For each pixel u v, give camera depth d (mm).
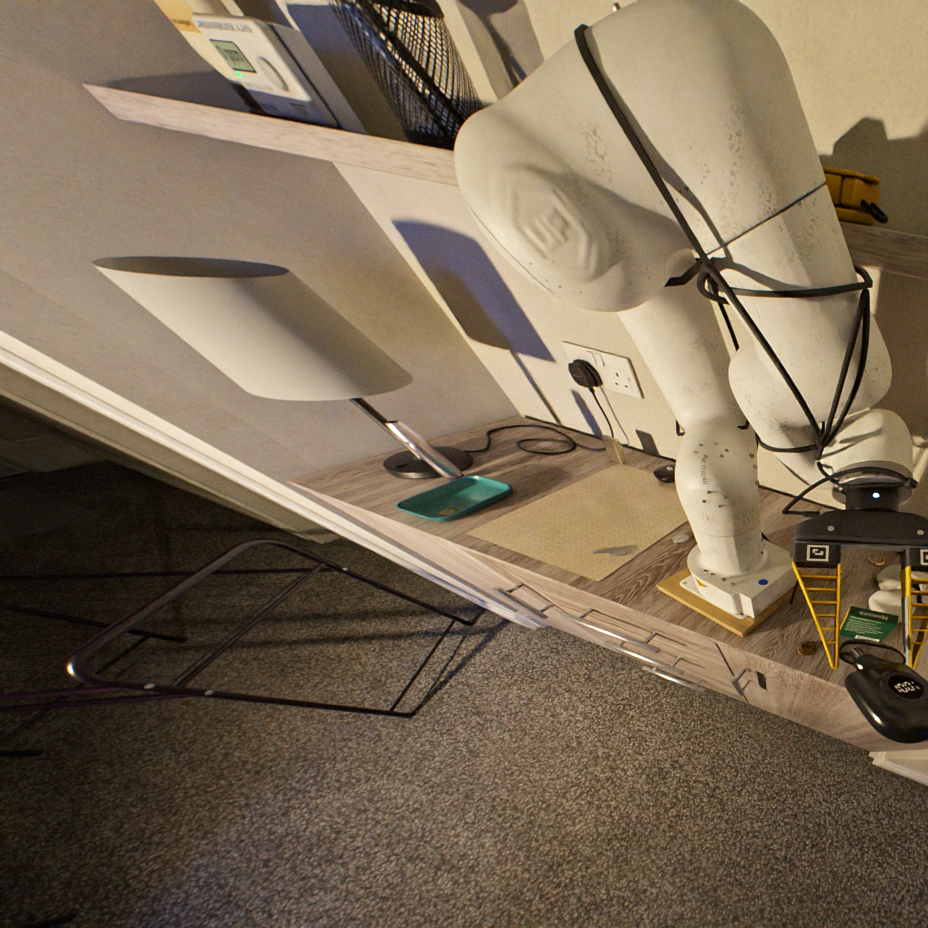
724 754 1022
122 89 369
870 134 304
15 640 992
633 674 1154
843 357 217
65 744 850
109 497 1383
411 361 646
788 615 518
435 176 311
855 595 564
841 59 278
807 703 670
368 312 577
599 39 120
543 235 152
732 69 124
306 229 495
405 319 615
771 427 274
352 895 740
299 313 423
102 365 425
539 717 1027
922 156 305
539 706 1048
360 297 563
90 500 1361
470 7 322
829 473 324
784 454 305
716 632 482
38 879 702
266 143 338
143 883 715
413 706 1005
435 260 564
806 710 756
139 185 396
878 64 274
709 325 292
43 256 375
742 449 334
